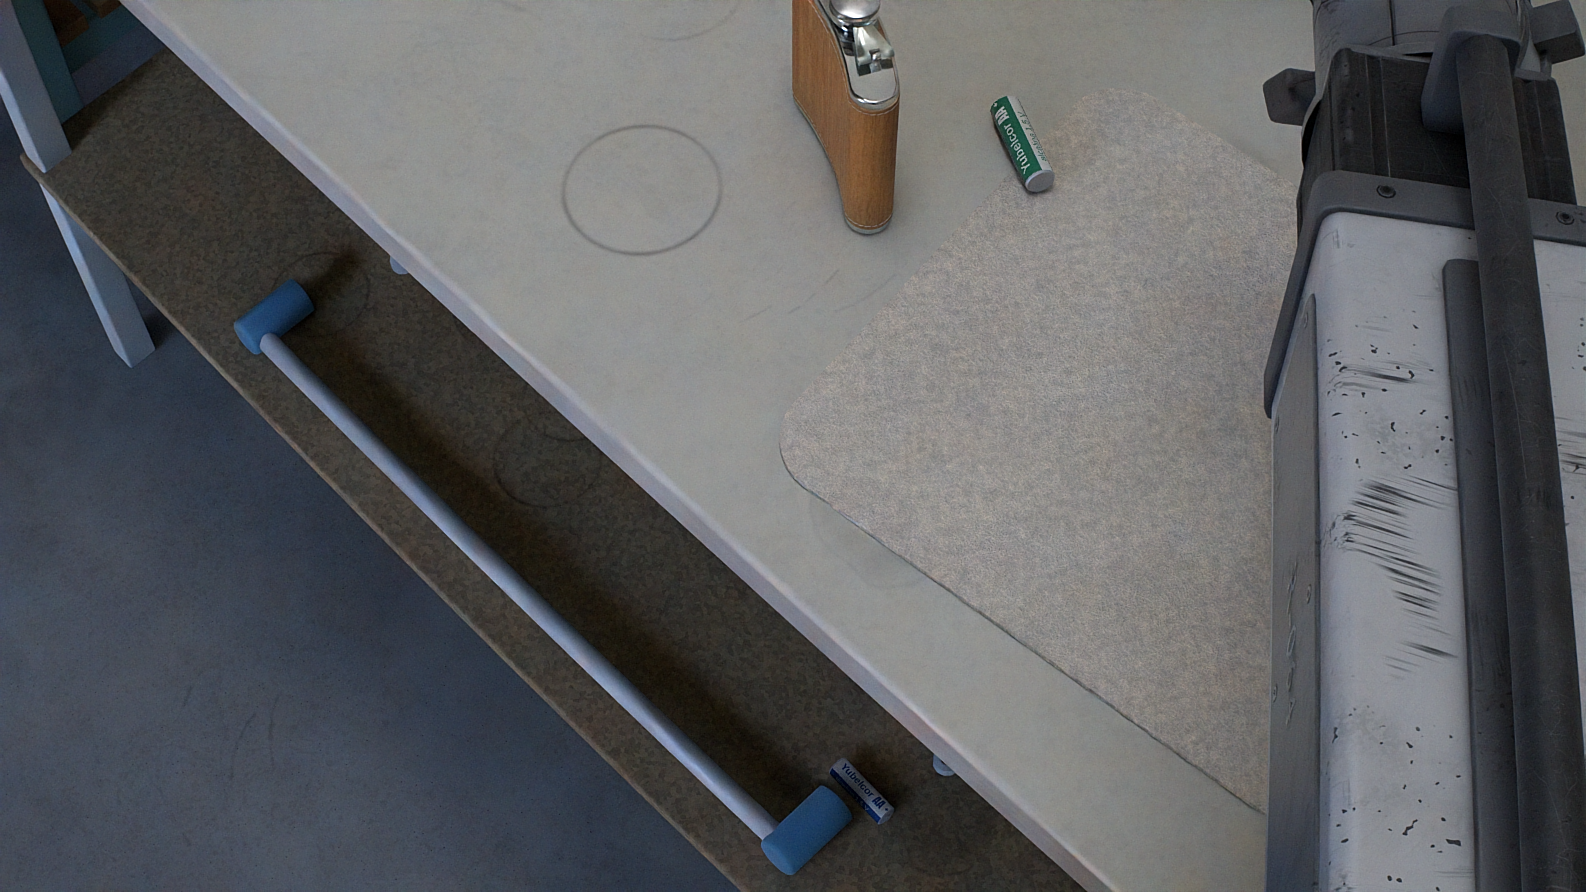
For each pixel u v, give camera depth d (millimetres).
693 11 1098
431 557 1566
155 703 1832
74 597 1879
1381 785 471
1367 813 466
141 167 1733
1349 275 570
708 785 1465
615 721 1506
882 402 984
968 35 1091
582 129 1061
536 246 1028
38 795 1789
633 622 1542
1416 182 591
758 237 1031
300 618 1872
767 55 1084
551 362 998
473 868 1766
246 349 1649
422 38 1090
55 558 1898
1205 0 1105
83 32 1834
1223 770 900
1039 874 1455
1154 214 1035
